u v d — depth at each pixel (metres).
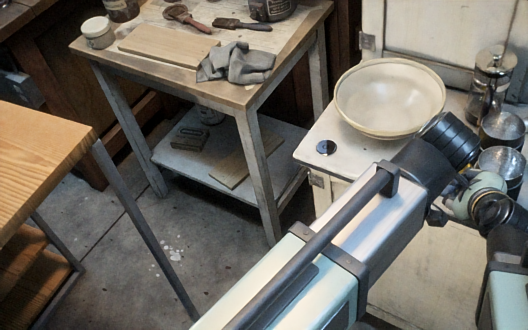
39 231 1.844
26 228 1.862
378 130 1.008
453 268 1.182
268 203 1.699
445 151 0.585
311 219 2.013
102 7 2.003
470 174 0.836
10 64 1.777
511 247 0.584
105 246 2.074
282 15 1.499
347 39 1.660
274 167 1.901
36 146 1.044
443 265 1.195
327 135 1.137
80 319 1.877
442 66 1.136
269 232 1.844
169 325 1.810
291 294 0.449
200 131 2.041
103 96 2.160
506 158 0.928
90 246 2.085
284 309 0.443
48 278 1.937
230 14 1.588
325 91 1.794
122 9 1.612
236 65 1.332
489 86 0.993
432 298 1.334
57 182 1.009
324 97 1.804
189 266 1.955
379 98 1.166
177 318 1.823
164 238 2.057
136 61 1.501
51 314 1.898
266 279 0.465
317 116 1.880
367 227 0.501
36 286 1.921
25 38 1.709
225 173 1.892
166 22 1.612
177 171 1.966
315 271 0.462
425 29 1.100
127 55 1.527
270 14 1.490
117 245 2.069
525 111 1.098
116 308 1.885
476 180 0.780
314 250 0.448
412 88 1.142
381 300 1.507
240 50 1.376
